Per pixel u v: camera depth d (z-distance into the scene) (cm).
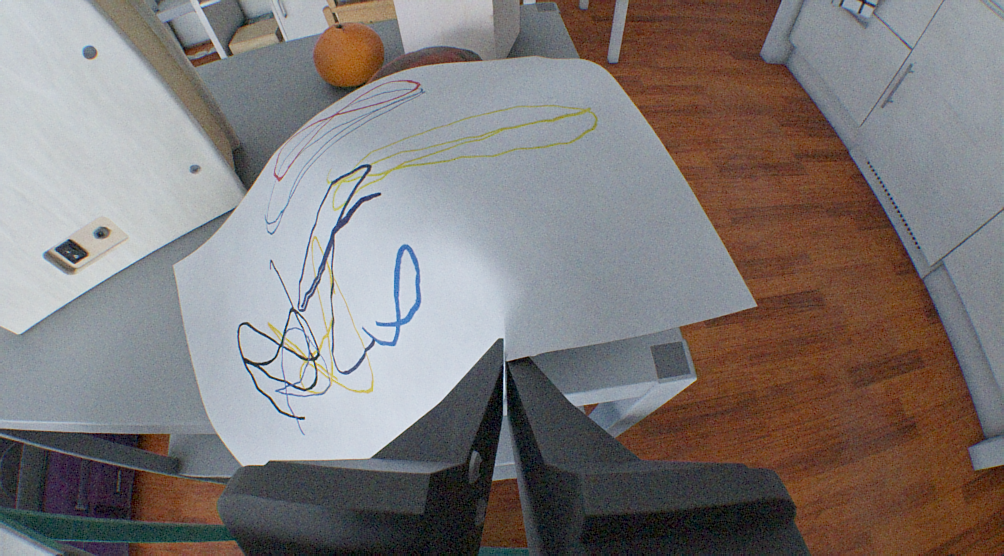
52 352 24.9
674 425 103.0
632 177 14.8
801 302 115.3
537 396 9.1
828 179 136.7
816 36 138.9
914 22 91.3
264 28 191.4
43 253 22.5
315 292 18.7
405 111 18.0
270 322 22.5
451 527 6.3
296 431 21.8
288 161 21.7
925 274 112.6
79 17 14.3
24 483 76.0
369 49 31.9
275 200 21.7
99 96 17.9
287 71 37.3
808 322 112.2
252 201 25.4
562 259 12.2
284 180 21.1
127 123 20.1
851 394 100.9
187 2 171.3
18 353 25.1
